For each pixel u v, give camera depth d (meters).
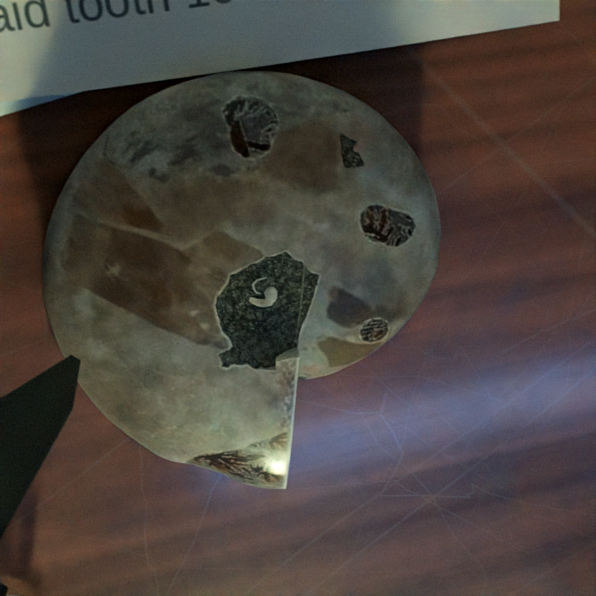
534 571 0.267
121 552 0.248
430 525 0.258
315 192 0.203
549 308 0.240
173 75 0.205
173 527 0.248
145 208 0.200
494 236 0.232
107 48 0.201
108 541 0.247
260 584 0.257
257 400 0.214
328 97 0.202
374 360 0.239
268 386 0.213
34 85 0.202
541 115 0.223
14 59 0.200
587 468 0.257
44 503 0.241
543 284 0.238
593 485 0.259
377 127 0.205
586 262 0.237
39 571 0.247
